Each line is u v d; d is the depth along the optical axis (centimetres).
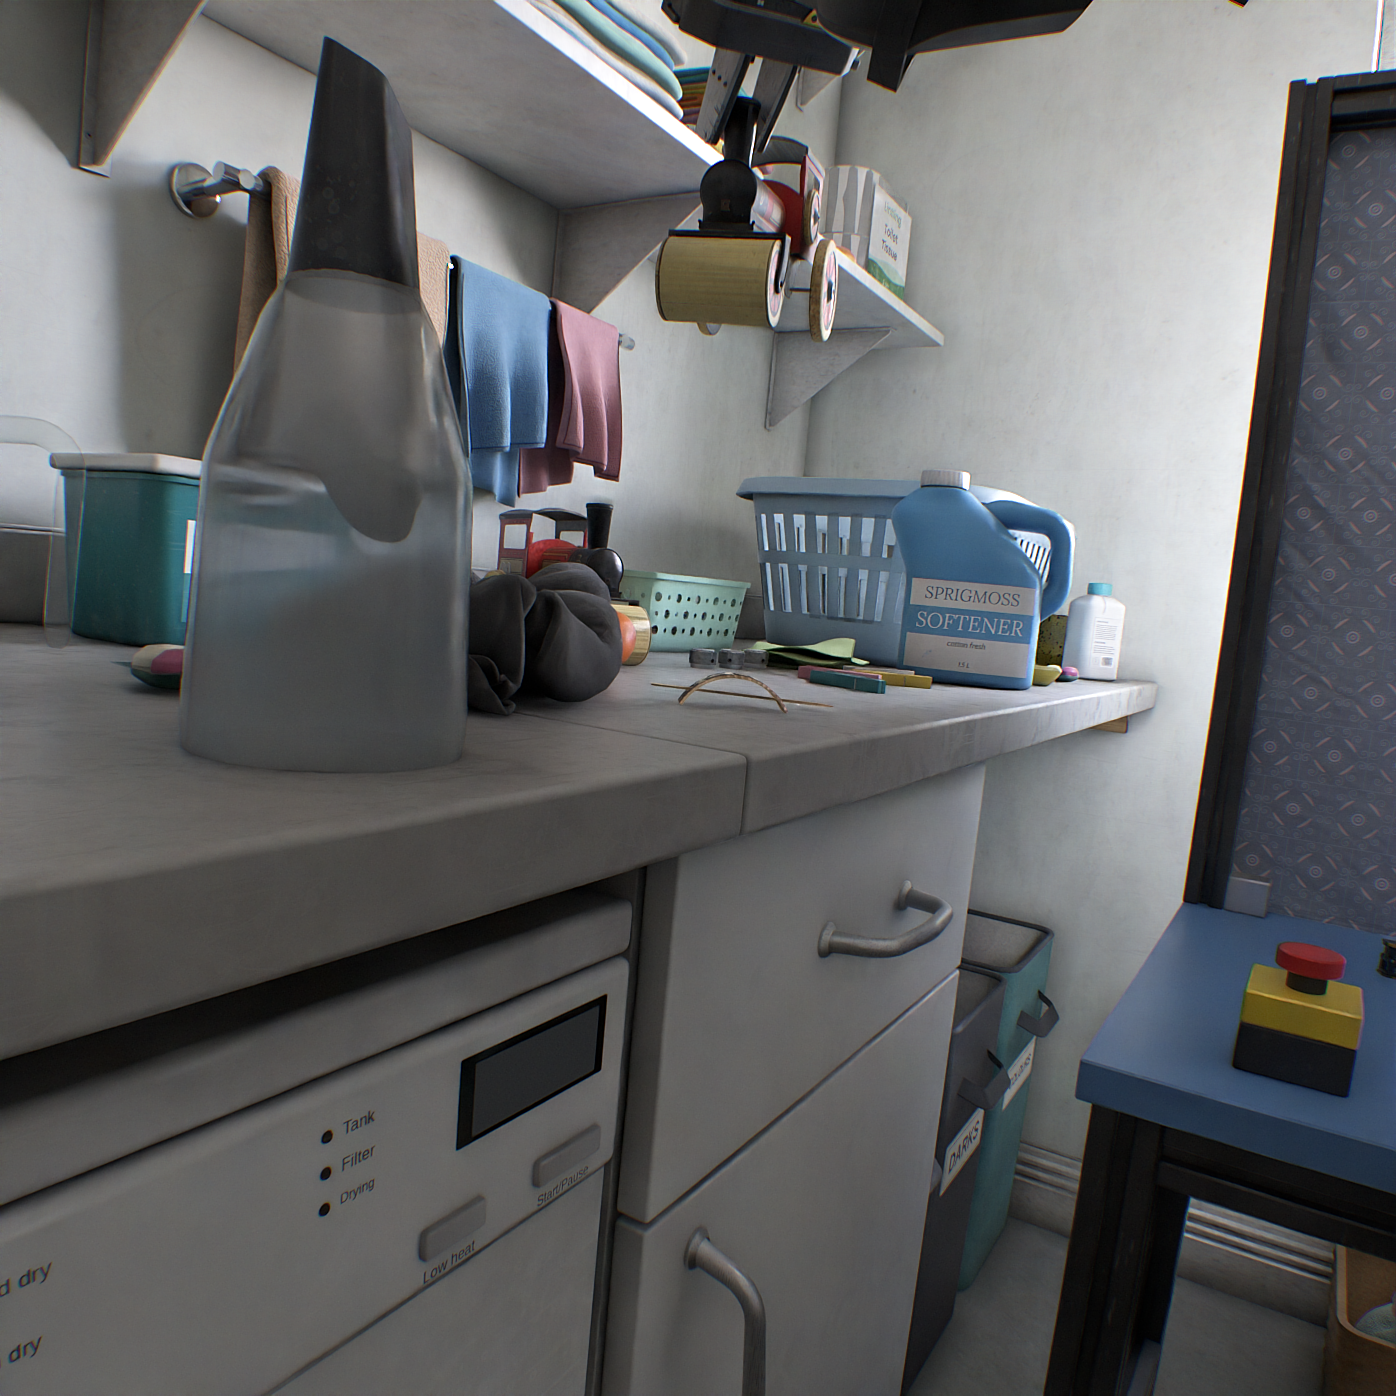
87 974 21.5
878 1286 79.9
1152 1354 107.5
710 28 57.6
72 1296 24.5
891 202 159.6
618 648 58.6
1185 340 152.8
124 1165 25.8
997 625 104.3
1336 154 100.7
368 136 33.3
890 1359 86.2
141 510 65.0
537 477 118.7
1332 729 103.6
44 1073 24.9
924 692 92.0
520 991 38.5
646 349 141.2
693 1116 49.2
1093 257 158.9
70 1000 21.3
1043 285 163.0
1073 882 165.0
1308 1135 59.3
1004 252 165.8
